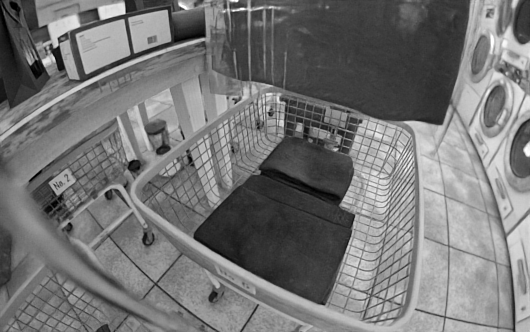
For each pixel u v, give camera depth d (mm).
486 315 573
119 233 1020
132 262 903
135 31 347
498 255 816
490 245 886
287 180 694
